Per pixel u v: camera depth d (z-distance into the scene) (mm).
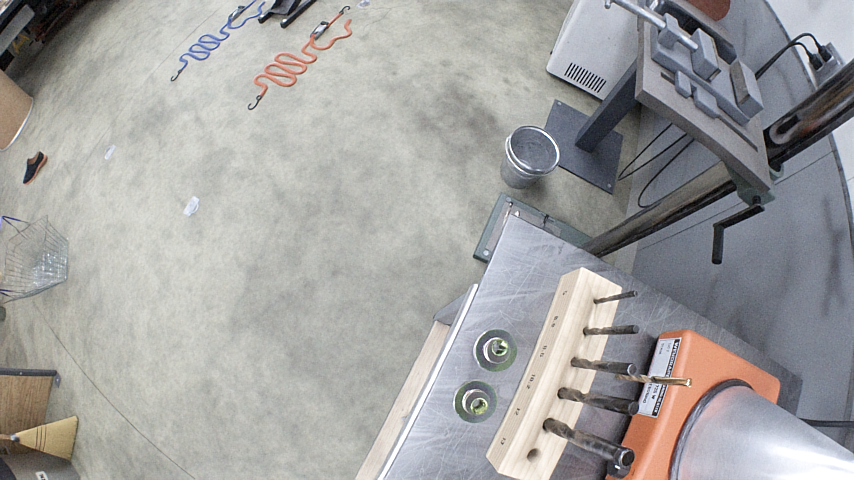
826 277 318
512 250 332
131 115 1385
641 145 1445
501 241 334
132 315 1091
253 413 1037
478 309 313
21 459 525
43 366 937
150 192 1258
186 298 1139
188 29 1602
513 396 290
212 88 1446
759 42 615
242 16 1634
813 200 389
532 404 247
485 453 272
